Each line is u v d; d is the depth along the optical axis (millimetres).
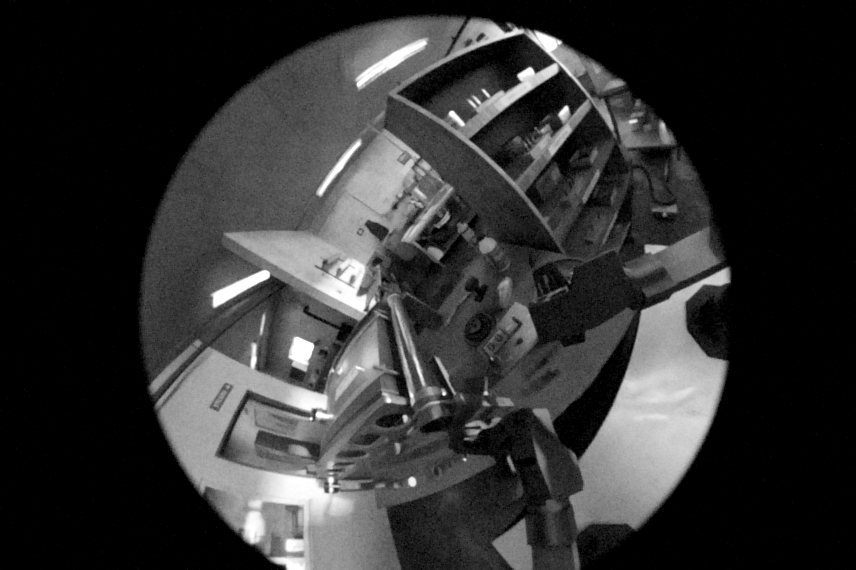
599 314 110
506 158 572
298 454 1845
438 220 3854
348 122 1567
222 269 1117
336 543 526
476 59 214
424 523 805
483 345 475
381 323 529
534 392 339
